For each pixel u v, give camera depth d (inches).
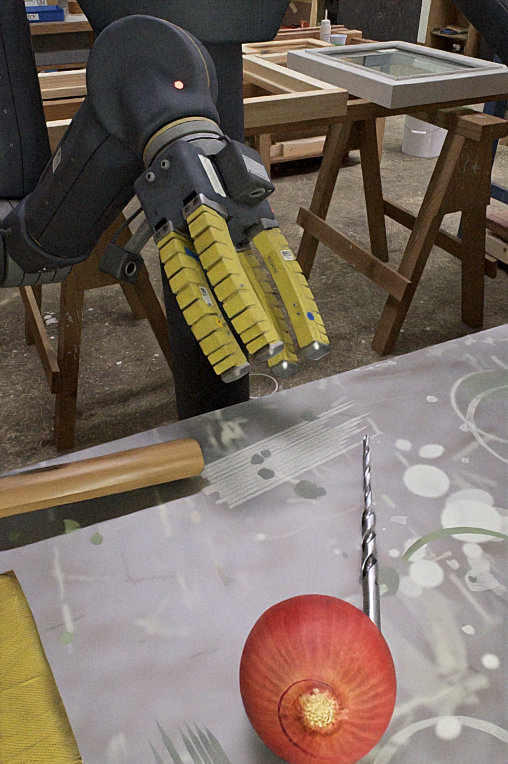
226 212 15.89
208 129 16.83
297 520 15.30
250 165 16.09
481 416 18.44
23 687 11.91
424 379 19.95
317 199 92.25
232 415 18.59
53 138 50.43
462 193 70.57
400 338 84.75
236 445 17.52
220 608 13.35
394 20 181.28
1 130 26.35
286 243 18.14
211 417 18.52
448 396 19.23
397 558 14.36
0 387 76.77
